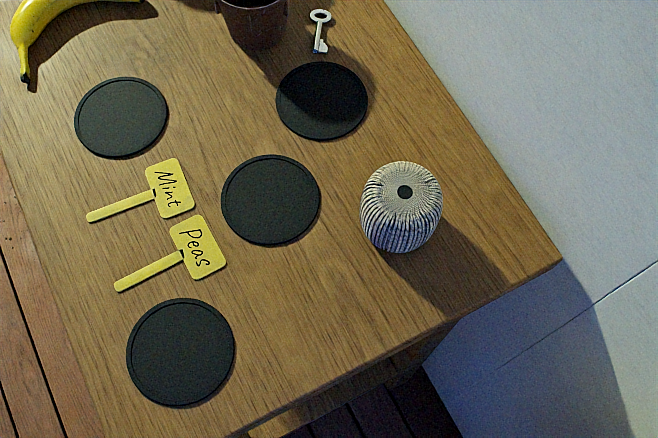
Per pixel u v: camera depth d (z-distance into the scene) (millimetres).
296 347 598
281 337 602
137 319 607
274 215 647
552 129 588
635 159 501
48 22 726
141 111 691
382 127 690
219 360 591
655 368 599
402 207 577
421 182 587
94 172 665
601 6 462
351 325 607
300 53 726
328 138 681
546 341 795
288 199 654
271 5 647
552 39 531
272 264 629
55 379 1423
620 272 586
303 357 595
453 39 682
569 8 495
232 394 581
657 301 553
